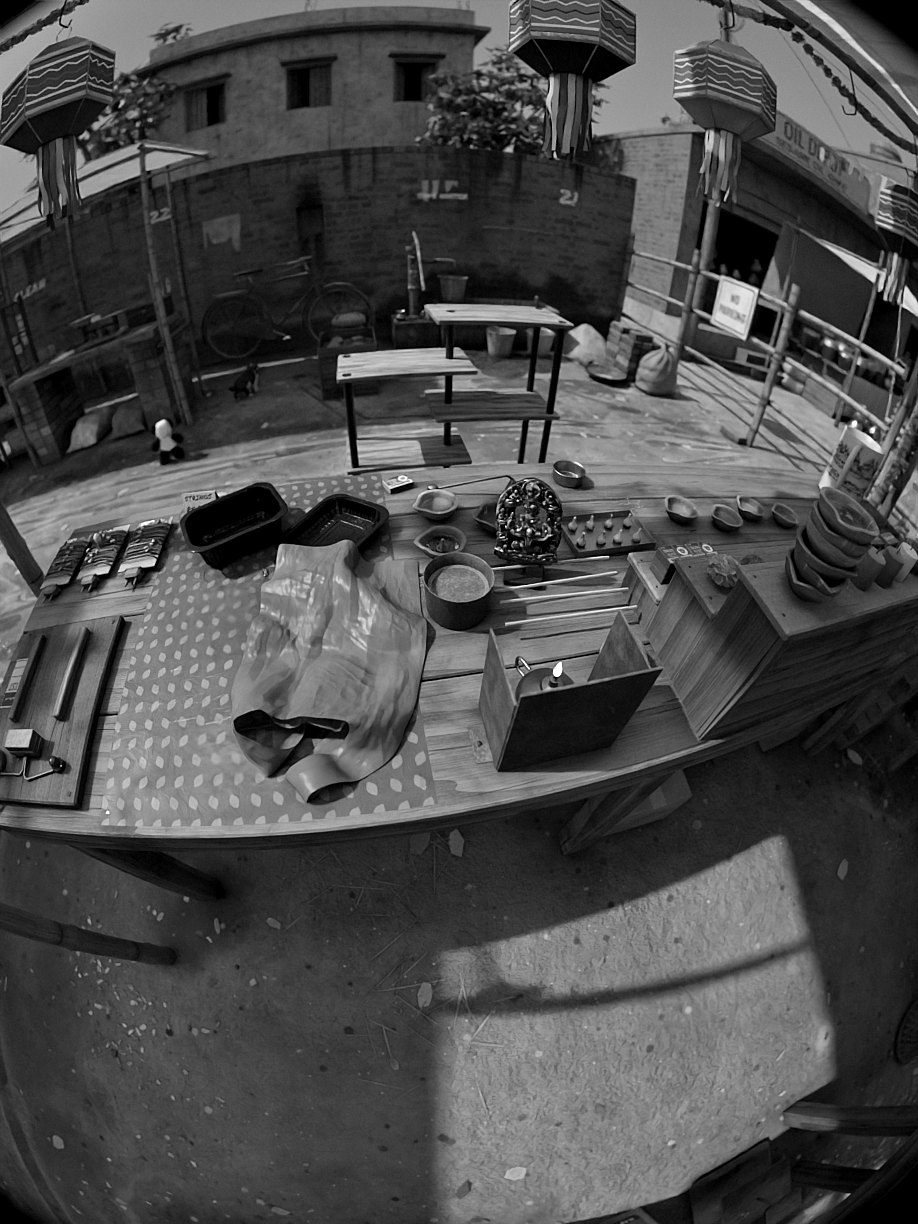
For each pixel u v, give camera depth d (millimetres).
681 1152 472
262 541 752
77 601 675
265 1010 832
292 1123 601
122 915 937
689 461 2743
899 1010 538
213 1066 684
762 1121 464
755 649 421
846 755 1303
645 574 632
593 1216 350
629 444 2826
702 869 1101
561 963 955
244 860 1121
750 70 210
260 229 3191
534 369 1642
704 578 522
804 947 859
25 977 679
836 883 978
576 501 884
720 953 914
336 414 2996
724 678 478
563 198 3380
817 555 357
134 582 686
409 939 1007
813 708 579
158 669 588
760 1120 470
